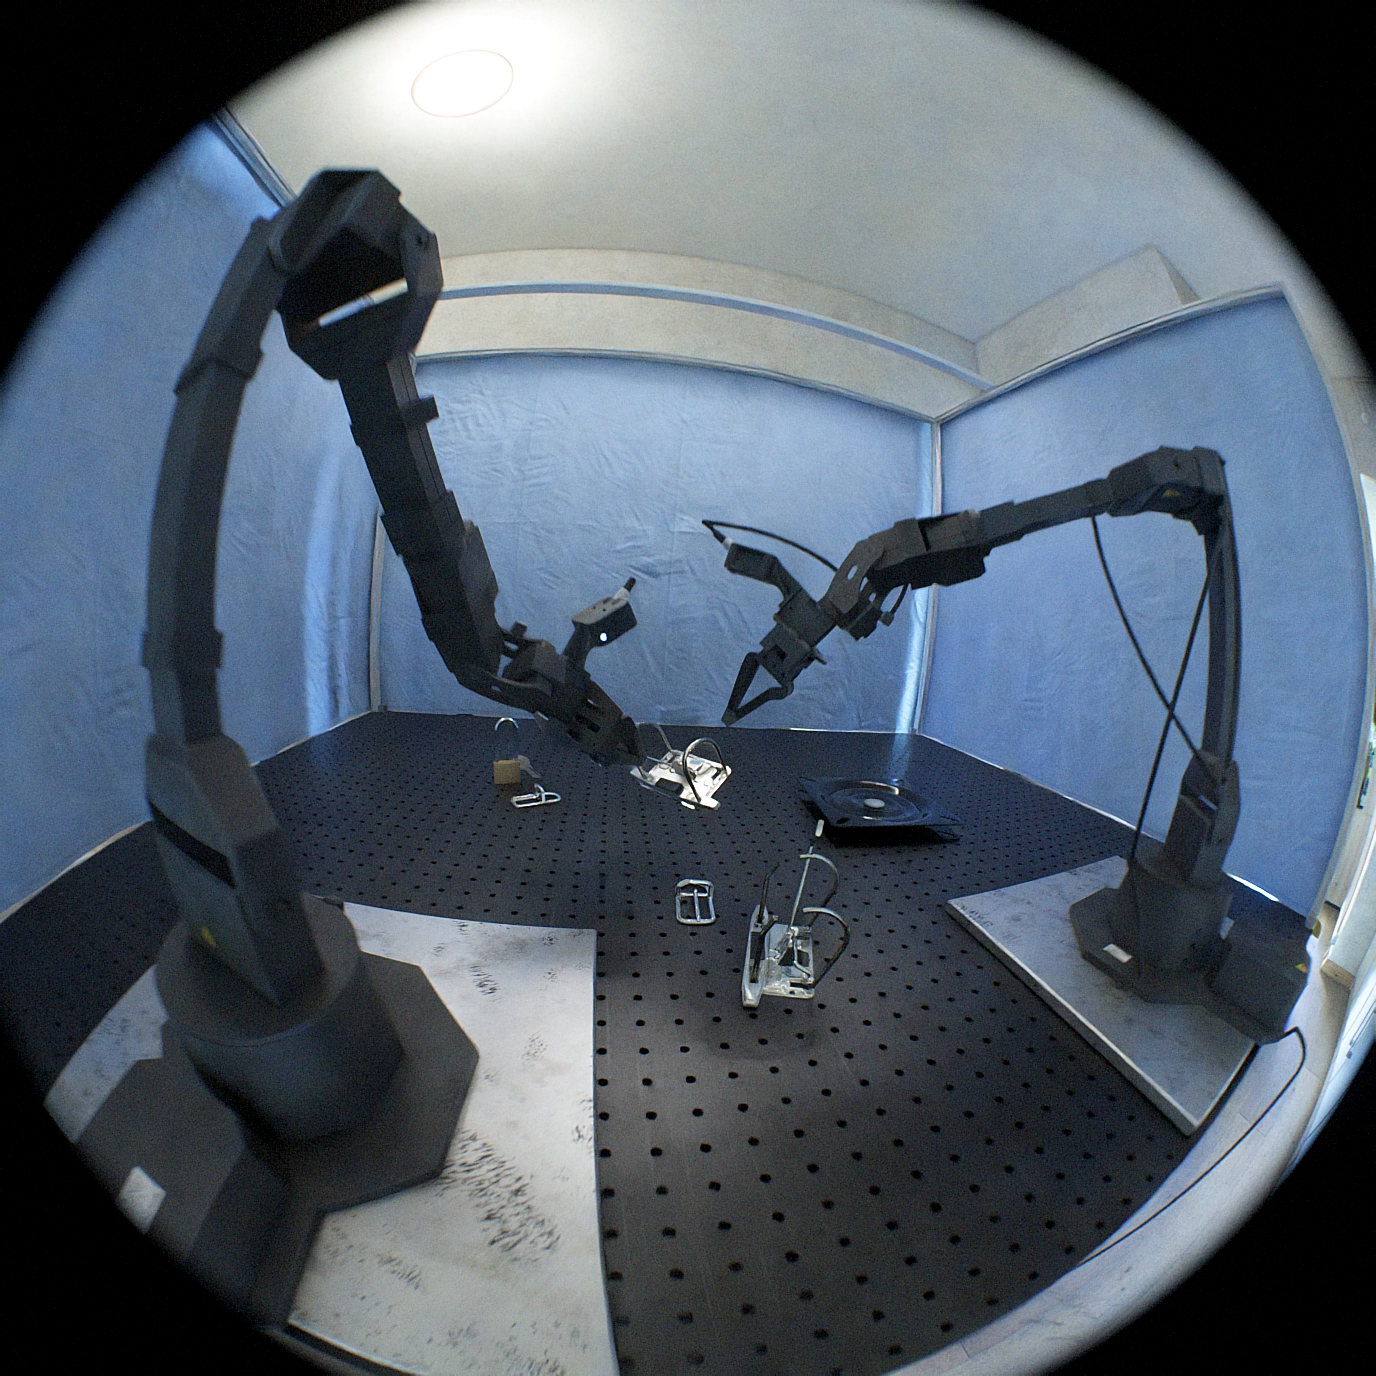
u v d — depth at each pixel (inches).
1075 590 28.68
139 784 11.93
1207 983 6.64
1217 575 8.29
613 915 15.14
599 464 41.01
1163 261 16.49
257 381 15.82
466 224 40.46
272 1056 3.87
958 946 13.35
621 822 22.95
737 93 18.62
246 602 21.06
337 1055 4.89
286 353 17.36
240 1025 3.79
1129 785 23.45
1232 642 7.93
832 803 25.52
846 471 44.35
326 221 3.05
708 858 19.92
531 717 43.99
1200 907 7.76
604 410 39.92
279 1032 4.11
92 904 5.71
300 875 13.38
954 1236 3.57
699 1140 6.84
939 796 29.24
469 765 28.89
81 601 7.47
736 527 17.87
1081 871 16.63
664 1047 9.54
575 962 11.80
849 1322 2.18
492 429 38.59
